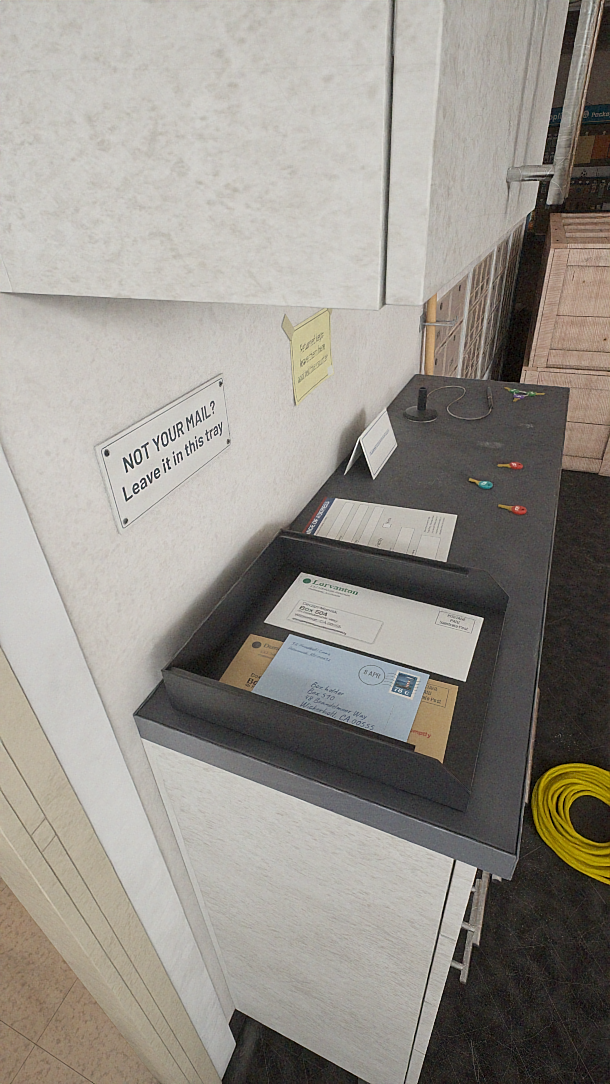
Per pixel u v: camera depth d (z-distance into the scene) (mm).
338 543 704
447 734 518
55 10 242
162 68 237
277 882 649
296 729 493
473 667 588
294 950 755
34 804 444
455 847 459
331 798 495
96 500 456
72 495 431
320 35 210
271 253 262
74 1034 1126
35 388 380
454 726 527
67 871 500
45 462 401
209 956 894
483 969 1192
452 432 1117
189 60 232
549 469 969
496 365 3597
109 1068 1082
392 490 927
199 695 527
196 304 529
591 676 1851
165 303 487
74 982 1200
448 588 674
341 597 689
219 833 638
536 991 1157
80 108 260
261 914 729
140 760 593
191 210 266
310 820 533
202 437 577
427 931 564
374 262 246
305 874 606
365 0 199
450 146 241
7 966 1228
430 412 1175
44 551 416
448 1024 1118
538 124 556
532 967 1192
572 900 1296
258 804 558
